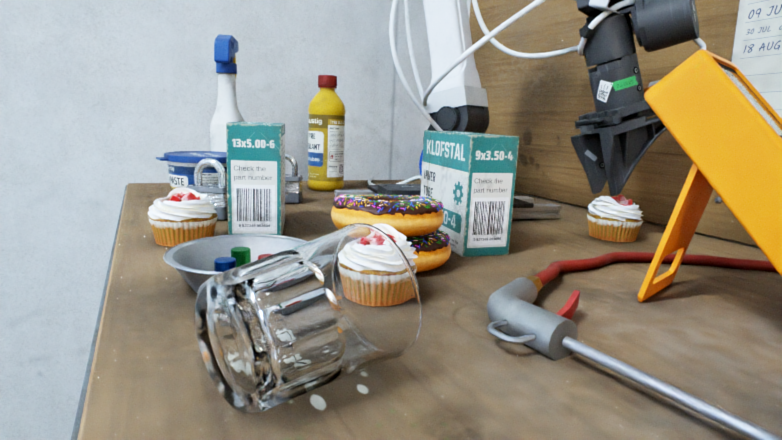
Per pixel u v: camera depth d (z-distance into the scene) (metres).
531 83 0.985
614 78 0.594
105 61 0.909
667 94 0.366
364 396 0.252
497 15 1.068
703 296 0.431
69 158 0.914
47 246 0.926
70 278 0.953
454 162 0.532
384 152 1.189
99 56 0.903
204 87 0.989
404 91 1.180
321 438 0.218
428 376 0.275
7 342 0.928
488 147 0.503
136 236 0.542
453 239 0.539
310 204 0.785
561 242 0.607
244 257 0.418
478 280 0.446
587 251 0.569
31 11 0.849
